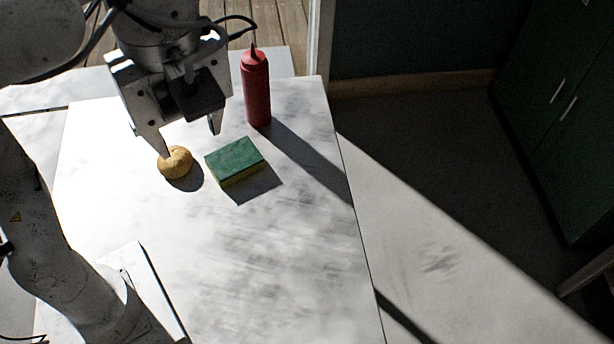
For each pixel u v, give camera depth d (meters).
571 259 1.597
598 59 1.281
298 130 0.953
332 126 0.963
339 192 0.870
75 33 0.303
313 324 0.724
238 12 2.363
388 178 1.783
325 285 0.763
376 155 1.845
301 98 1.006
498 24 1.778
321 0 1.471
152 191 0.857
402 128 1.932
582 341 1.418
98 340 0.621
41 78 0.334
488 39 1.844
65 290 0.522
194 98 0.350
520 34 1.688
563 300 1.505
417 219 1.682
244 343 0.703
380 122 1.947
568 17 1.392
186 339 0.702
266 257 0.789
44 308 0.631
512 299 1.507
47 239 0.487
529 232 1.660
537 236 1.651
